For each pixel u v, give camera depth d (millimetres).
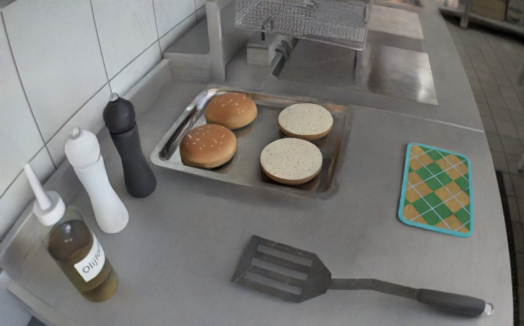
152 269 468
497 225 491
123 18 661
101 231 516
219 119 684
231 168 615
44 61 483
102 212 487
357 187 574
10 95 426
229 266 473
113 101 469
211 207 553
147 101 754
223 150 611
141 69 770
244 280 448
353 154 634
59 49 511
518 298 1204
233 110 687
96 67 619
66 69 540
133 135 503
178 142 670
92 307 415
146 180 556
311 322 407
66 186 544
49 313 327
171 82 838
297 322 408
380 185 575
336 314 413
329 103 720
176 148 659
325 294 436
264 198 564
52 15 471
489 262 442
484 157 615
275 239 505
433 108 740
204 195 572
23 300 334
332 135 674
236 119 682
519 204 1634
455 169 590
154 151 625
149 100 761
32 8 423
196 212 546
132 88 719
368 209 539
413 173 587
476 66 2873
